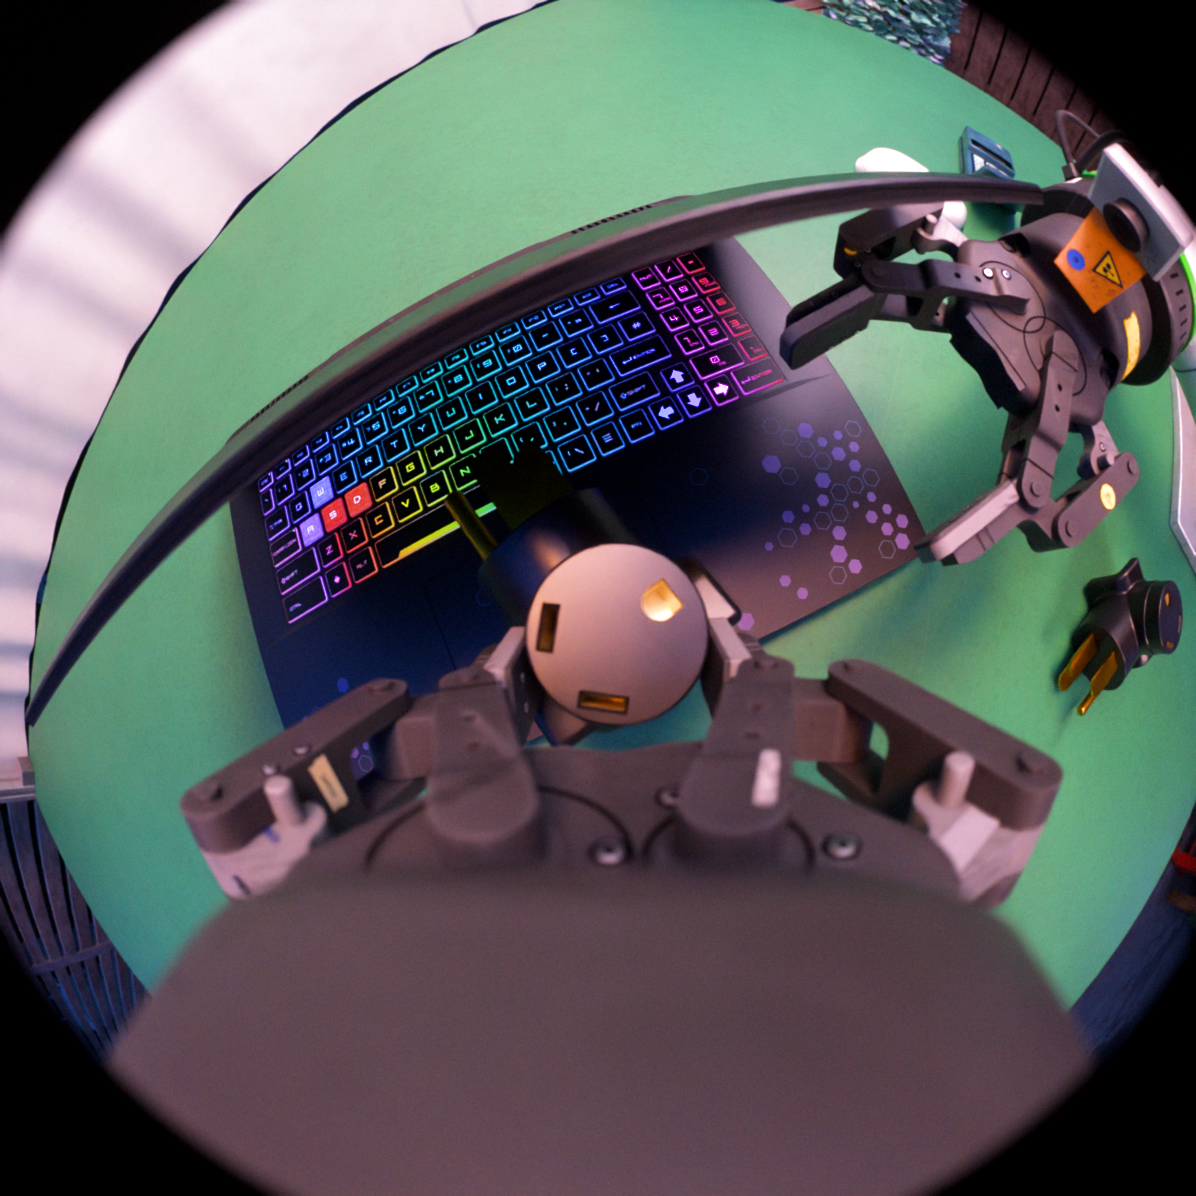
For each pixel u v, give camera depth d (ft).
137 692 1.036
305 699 0.873
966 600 0.798
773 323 0.830
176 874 0.970
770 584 0.788
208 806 0.178
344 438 0.916
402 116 1.156
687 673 0.401
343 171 1.144
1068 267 0.275
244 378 1.069
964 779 0.185
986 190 0.201
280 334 1.067
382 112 1.186
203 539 1.032
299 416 0.236
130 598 1.070
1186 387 0.350
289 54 0.737
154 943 0.976
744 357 0.833
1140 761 0.661
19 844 1.114
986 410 0.821
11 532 0.942
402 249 1.039
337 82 1.090
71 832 1.096
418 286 1.014
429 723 0.326
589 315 0.879
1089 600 0.746
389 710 0.311
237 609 0.992
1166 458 0.708
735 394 0.824
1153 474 0.720
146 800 1.005
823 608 0.836
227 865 0.173
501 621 0.837
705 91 1.002
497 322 0.235
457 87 1.146
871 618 0.823
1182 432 0.649
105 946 2.120
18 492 0.939
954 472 0.822
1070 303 0.327
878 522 0.773
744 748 0.207
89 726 1.080
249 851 0.183
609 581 0.412
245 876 0.167
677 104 1.003
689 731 0.846
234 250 1.181
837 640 0.828
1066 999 0.567
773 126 0.957
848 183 0.208
